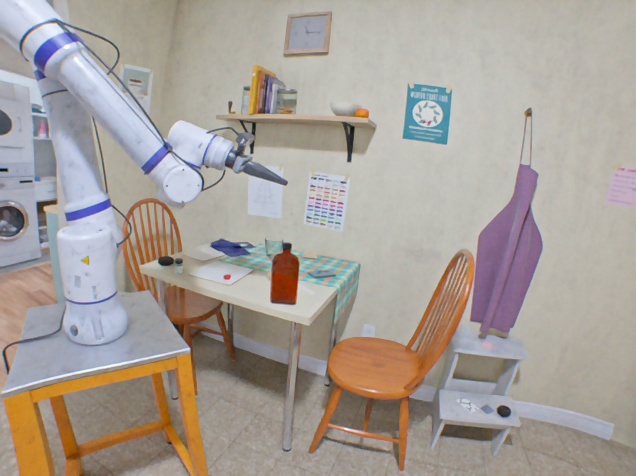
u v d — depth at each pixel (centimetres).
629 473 118.3
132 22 154.8
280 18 157.6
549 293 134.1
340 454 128.6
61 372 56.7
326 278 139.8
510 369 134.9
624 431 129.9
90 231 69.2
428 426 146.6
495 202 138.2
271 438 135.5
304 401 164.6
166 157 75.2
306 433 141.0
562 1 108.0
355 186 162.3
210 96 183.2
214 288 118.4
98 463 102.0
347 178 162.8
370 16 140.6
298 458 124.7
